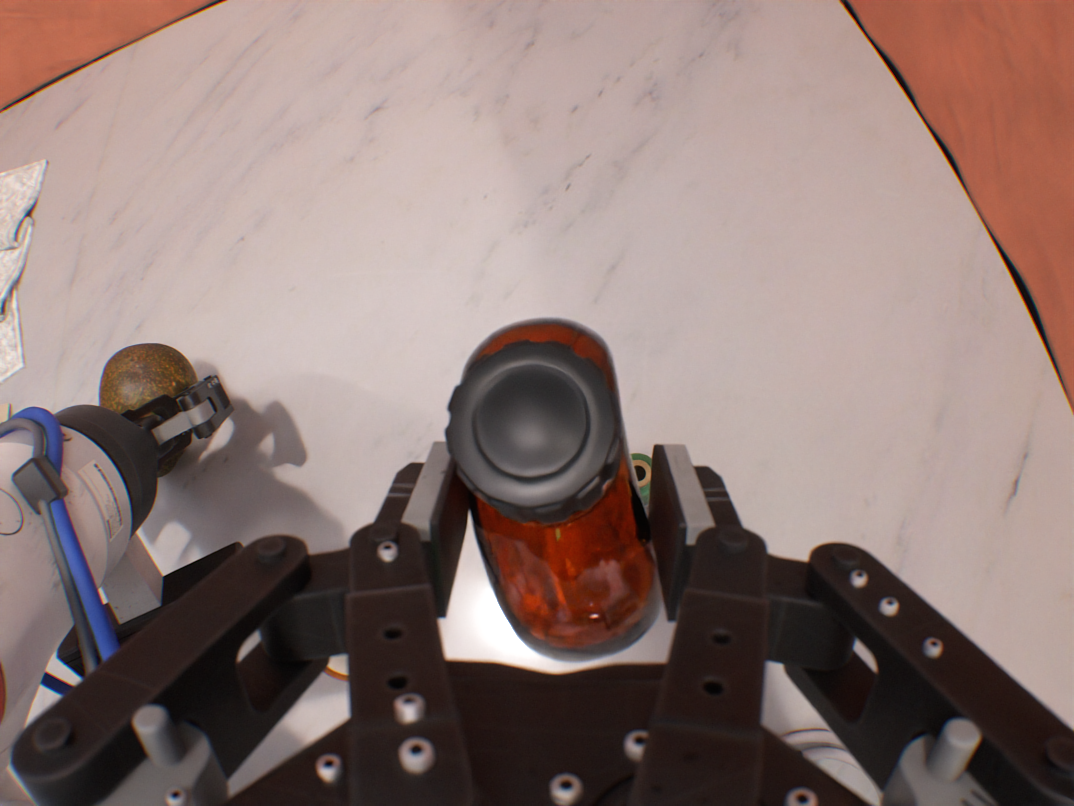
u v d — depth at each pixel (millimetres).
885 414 422
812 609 102
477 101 525
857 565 101
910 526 399
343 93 542
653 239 473
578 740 73
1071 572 375
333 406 457
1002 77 383
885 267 452
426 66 542
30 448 221
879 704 86
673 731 64
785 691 377
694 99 508
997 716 69
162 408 361
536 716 77
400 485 139
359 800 55
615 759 70
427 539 119
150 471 308
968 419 415
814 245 462
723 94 508
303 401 460
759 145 490
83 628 181
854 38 518
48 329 504
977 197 454
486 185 499
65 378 487
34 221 545
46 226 540
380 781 58
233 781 385
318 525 433
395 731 64
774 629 106
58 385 486
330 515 434
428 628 83
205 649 83
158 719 70
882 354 434
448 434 120
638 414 437
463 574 416
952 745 67
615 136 503
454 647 403
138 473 291
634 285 464
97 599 186
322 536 431
